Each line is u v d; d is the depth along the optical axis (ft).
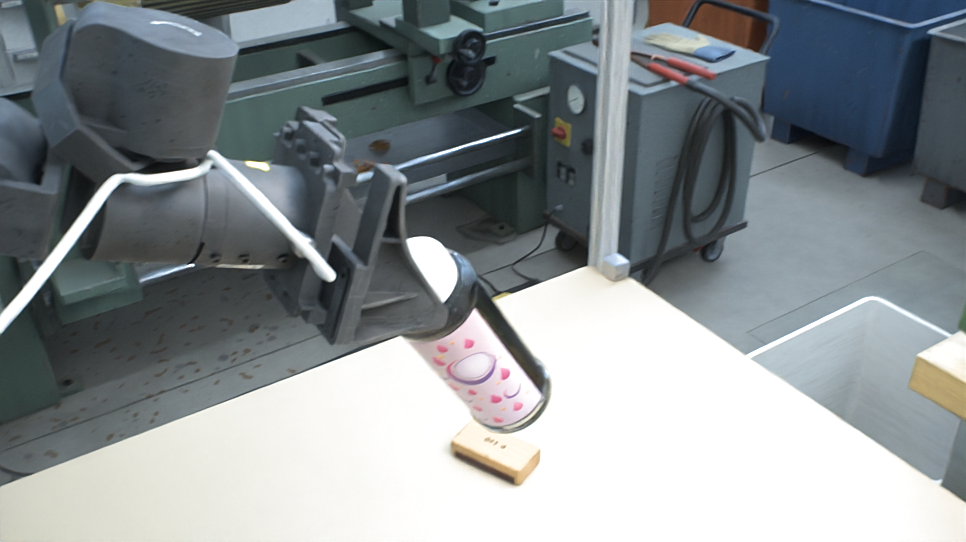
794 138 11.649
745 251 9.469
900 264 9.203
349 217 1.913
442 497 3.251
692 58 8.269
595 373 3.820
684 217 8.245
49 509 3.247
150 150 1.420
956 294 8.741
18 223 1.387
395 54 8.241
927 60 10.069
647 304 4.238
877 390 6.276
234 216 1.557
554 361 3.893
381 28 8.470
